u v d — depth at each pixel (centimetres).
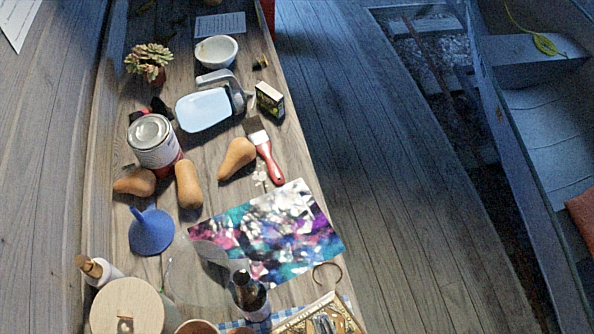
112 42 102.5
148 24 121.8
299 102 221.7
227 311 70.9
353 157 200.7
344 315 66.5
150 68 93.3
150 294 58.7
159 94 102.6
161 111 94.5
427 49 280.3
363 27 266.1
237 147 84.9
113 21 105.5
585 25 204.0
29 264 47.7
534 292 188.6
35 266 49.3
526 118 216.1
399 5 286.4
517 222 218.6
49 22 67.3
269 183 87.3
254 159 91.0
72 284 60.2
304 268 76.0
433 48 281.4
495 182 230.7
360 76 236.0
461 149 240.4
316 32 260.5
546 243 147.7
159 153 79.0
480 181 230.4
